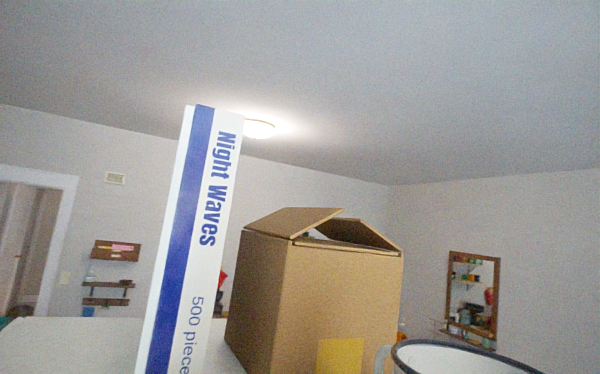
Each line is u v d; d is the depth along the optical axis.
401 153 2.870
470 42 1.207
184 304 0.264
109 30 1.463
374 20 1.156
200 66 1.700
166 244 0.265
